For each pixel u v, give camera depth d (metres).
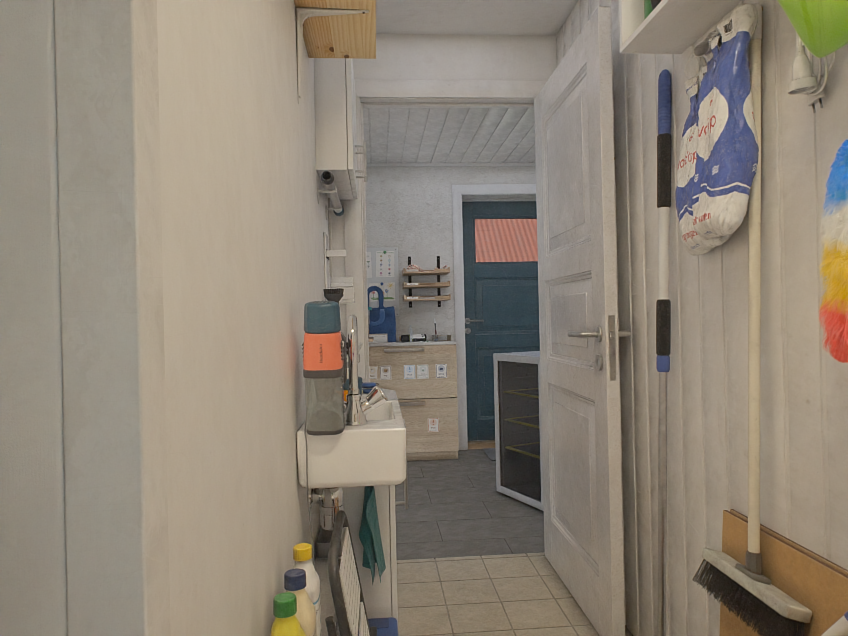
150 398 0.396
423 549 2.845
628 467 2.051
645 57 1.855
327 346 1.372
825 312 1.005
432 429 4.592
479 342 5.238
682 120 1.642
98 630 0.378
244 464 0.883
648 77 1.838
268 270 1.117
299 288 1.564
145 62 0.401
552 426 2.584
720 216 1.267
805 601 1.172
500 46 2.724
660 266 1.693
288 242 1.384
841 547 1.109
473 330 5.234
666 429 1.690
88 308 0.379
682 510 1.691
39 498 0.376
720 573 1.364
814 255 1.160
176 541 0.583
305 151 1.776
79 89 0.379
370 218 4.929
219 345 0.758
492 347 5.250
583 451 2.163
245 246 0.924
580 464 2.199
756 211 1.287
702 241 1.422
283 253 1.305
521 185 5.012
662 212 1.690
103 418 0.379
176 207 0.605
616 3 2.063
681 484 1.693
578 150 2.142
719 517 1.507
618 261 2.096
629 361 2.023
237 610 0.820
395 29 2.649
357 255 2.658
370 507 1.866
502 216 5.262
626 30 1.612
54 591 0.376
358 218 2.660
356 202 2.659
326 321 1.370
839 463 1.109
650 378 1.871
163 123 0.573
